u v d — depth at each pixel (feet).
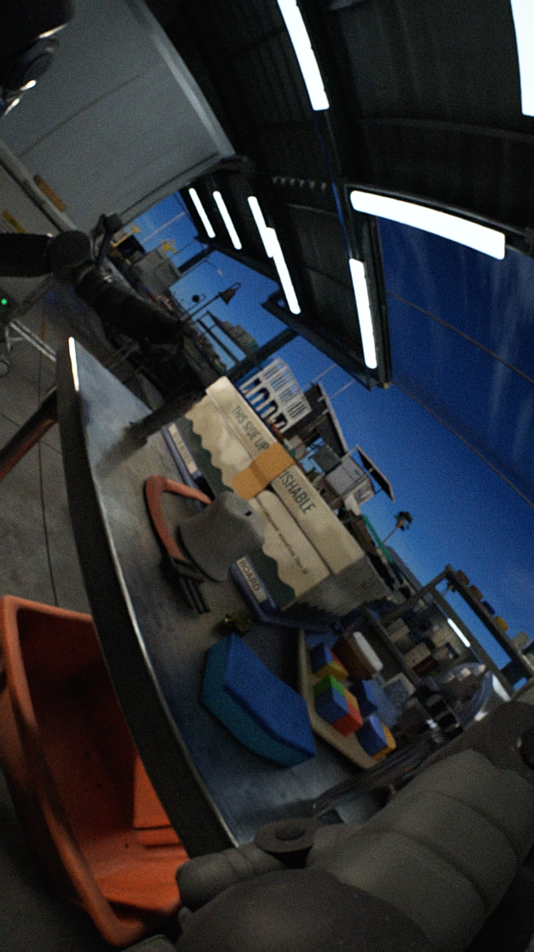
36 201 4.967
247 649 0.840
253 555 1.481
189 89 5.894
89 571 0.788
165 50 4.785
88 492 0.919
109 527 0.850
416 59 3.439
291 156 8.995
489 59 2.570
